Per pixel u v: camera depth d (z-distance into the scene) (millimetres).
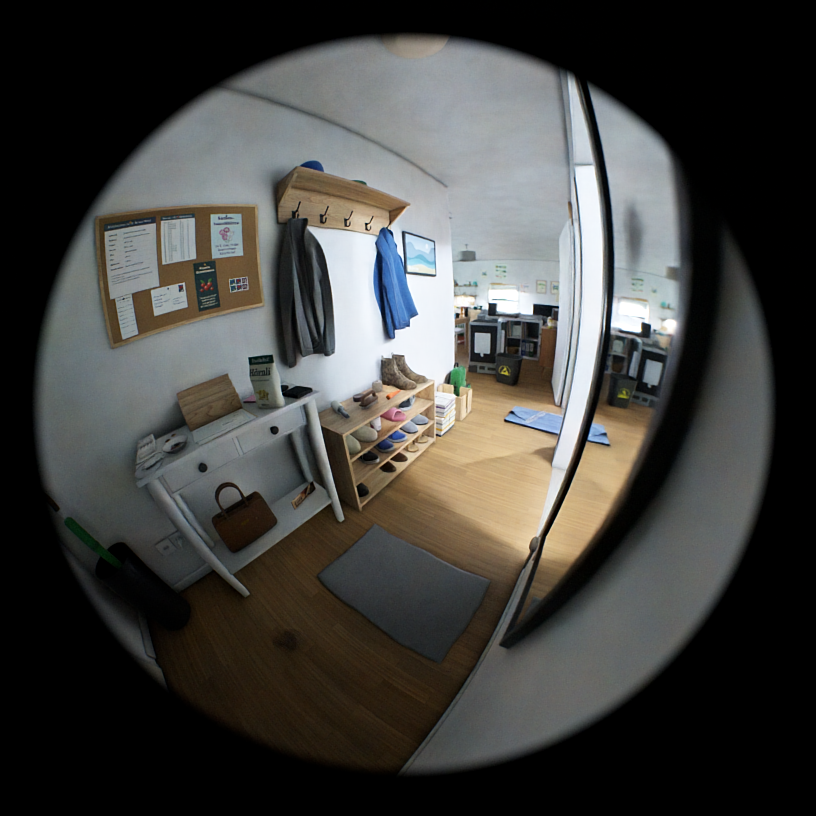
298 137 742
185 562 769
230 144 521
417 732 335
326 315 1242
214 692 339
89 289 333
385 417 1632
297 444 1226
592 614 139
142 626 423
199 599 711
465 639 669
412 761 224
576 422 1377
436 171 1619
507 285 6411
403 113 811
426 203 1770
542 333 3053
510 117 749
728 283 51
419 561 1050
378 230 1414
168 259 555
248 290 891
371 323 1613
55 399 290
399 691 487
